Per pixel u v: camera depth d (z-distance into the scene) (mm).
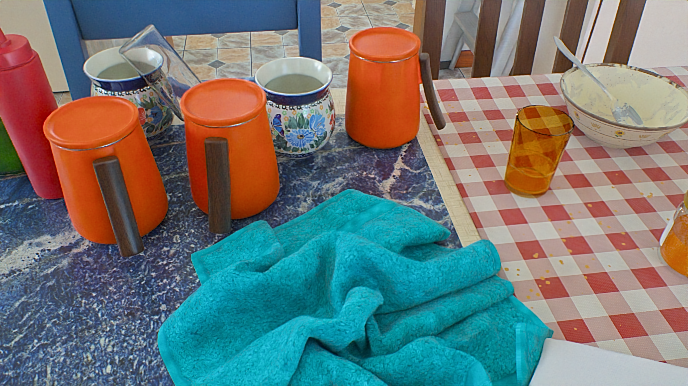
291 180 648
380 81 636
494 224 595
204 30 819
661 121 716
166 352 457
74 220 550
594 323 499
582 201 627
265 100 547
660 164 683
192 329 458
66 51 793
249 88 569
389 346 446
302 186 640
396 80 636
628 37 970
